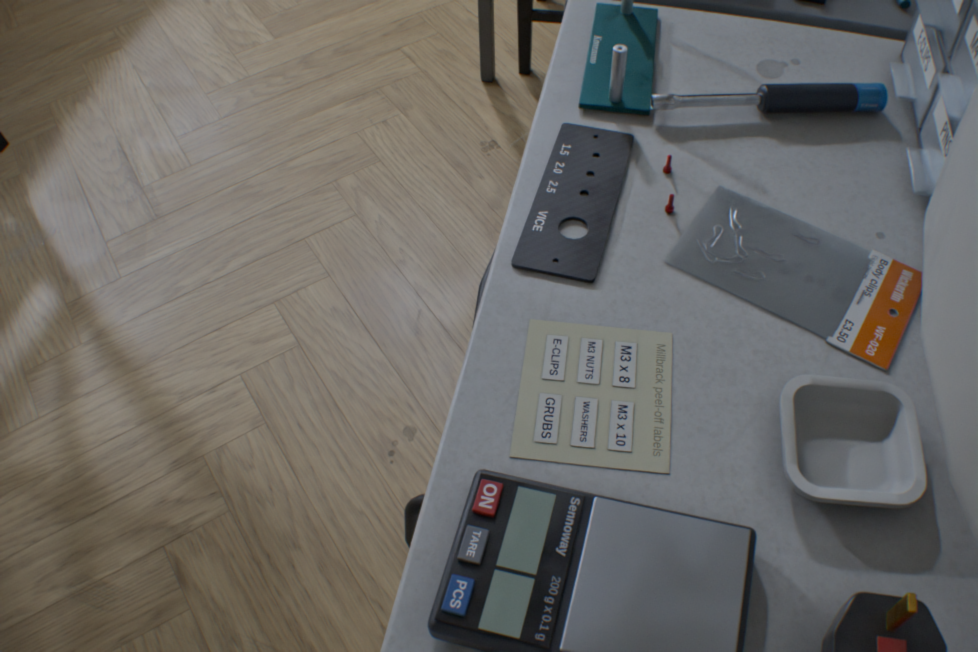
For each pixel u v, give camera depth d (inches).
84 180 69.04
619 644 12.71
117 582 47.17
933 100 20.36
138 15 85.36
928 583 13.92
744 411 16.23
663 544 13.72
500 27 81.34
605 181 20.13
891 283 18.09
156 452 52.64
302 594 46.83
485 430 16.10
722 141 21.18
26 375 56.49
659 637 12.76
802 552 14.40
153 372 56.53
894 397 15.64
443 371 56.24
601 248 18.78
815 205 19.72
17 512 49.90
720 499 15.09
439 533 14.80
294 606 46.39
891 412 15.75
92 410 54.65
